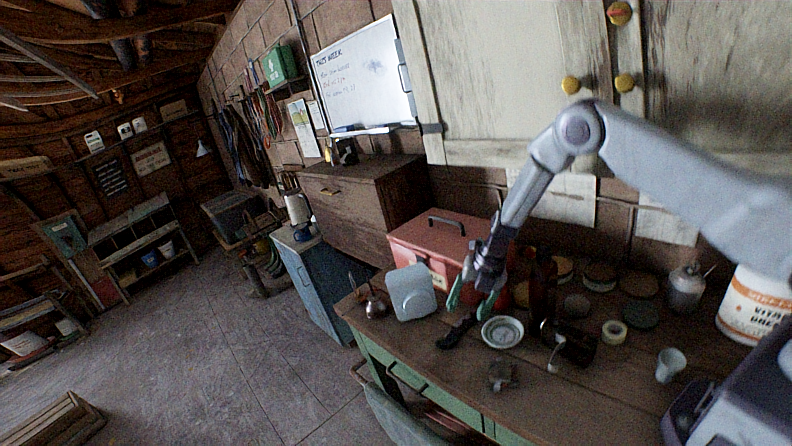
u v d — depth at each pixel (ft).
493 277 1.859
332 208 4.342
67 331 8.483
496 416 1.650
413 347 2.311
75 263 9.272
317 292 5.430
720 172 0.728
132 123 9.980
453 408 2.217
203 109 12.332
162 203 10.918
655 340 1.687
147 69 7.484
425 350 2.255
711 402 0.861
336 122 4.734
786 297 1.214
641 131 0.911
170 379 6.144
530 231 3.098
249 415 5.025
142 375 6.360
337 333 5.887
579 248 2.744
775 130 0.879
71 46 7.126
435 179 3.765
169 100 11.322
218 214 9.152
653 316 1.822
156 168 11.515
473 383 1.892
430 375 2.054
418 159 3.606
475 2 1.569
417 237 2.954
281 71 4.614
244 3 5.298
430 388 2.350
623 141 0.981
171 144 11.804
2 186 7.774
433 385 2.272
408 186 3.614
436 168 3.687
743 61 0.862
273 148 7.462
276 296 8.692
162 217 11.762
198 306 9.110
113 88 6.938
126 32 4.456
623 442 1.223
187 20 5.206
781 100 0.847
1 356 8.390
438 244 2.743
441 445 2.225
